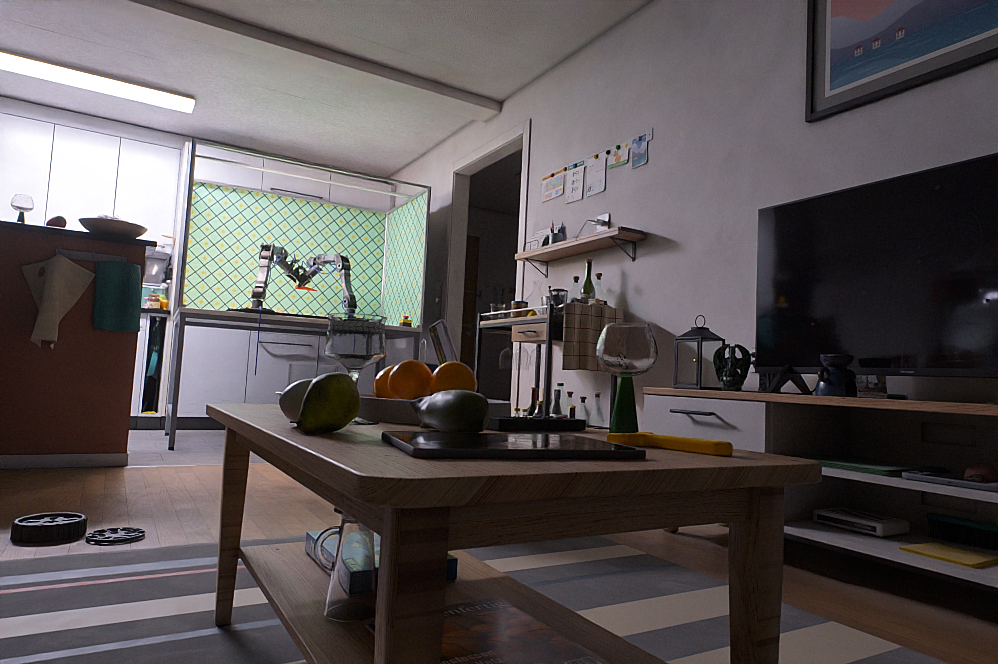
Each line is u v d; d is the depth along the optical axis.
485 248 6.972
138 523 2.019
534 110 3.929
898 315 1.782
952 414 1.837
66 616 1.254
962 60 1.885
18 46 3.881
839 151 2.211
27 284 2.944
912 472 1.604
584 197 3.424
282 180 5.342
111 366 3.096
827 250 1.976
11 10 3.483
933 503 1.875
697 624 1.371
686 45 2.874
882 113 2.096
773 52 2.475
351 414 0.796
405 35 3.515
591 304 2.869
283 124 4.879
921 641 1.359
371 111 4.553
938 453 1.859
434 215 5.084
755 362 2.164
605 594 1.535
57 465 2.967
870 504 2.010
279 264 4.490
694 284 2.717
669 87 2.944
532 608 0.998
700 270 2.695
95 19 3.525
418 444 0.623
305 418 0.765
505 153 4.367
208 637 1.186
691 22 2.860
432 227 5.099
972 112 1.873
